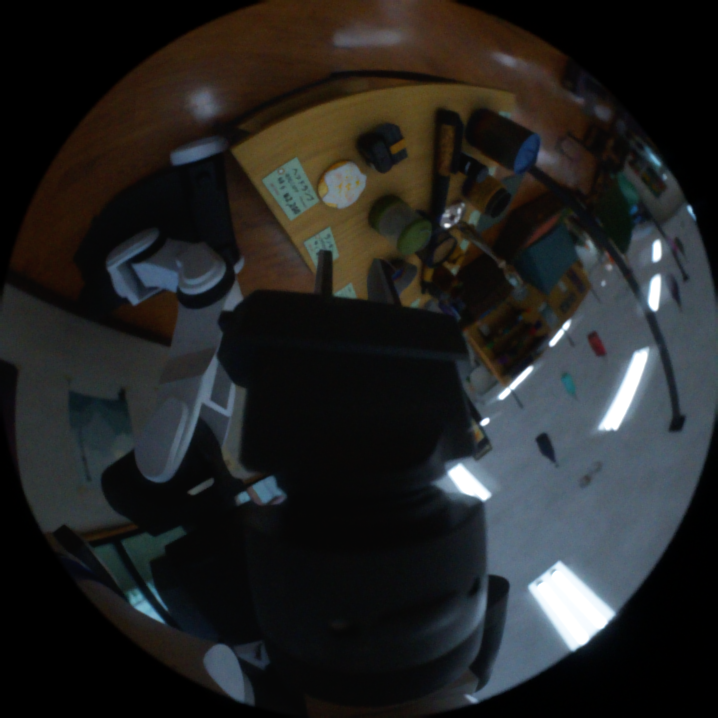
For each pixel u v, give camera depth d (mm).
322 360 68
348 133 172
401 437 61
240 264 803
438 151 235
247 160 146
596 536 366
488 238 2580
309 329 70
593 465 813
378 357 74
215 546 159
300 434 55
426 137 213
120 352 583
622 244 481
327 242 331
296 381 62
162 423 213
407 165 257
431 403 70
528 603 342
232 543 170
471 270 2974
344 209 288
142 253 343
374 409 64
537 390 2913
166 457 196
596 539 349
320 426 57
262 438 51
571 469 1036
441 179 288
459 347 85
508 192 313
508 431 2613
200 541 160
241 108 323
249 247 918
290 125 133
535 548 700
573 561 369
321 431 57
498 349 3134
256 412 54
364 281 511
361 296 567
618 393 1034
